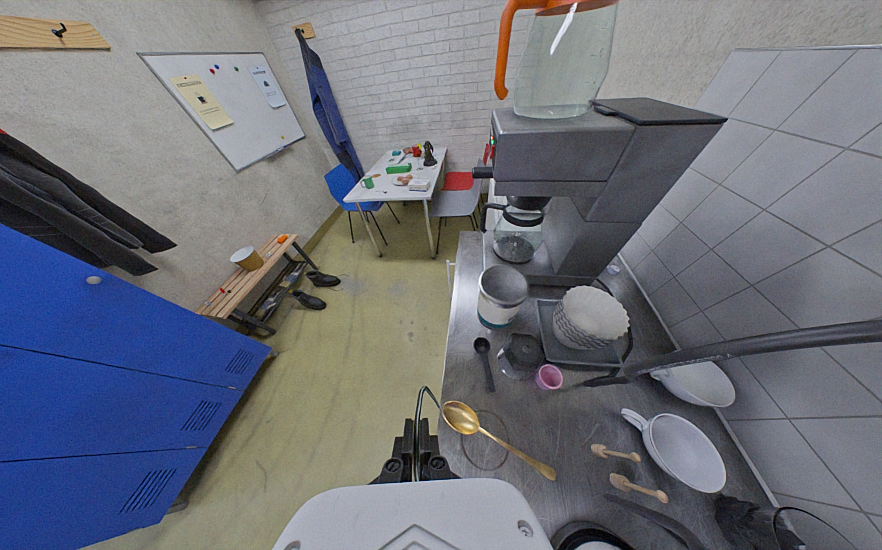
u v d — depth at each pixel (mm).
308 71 1697
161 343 830
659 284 492
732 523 249
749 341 86
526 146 314
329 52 1673
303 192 2151
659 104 323
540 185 360
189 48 1149
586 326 440
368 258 2104
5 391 508
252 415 1196
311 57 1601
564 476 323
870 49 210
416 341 1443
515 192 379
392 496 73
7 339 511
